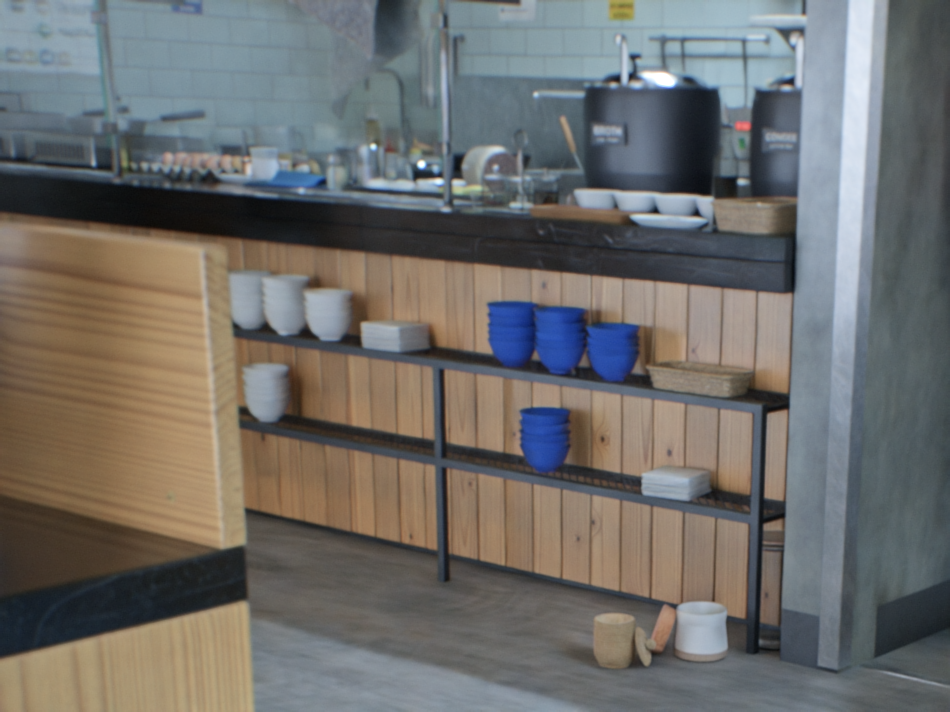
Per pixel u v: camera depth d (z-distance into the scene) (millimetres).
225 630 1267
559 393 4420
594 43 7189
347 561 4766
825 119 3613
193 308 1207
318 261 4820
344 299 4663
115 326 1261
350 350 4585
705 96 4330
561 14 7254
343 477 4965
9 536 1274
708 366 4079
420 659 3952
